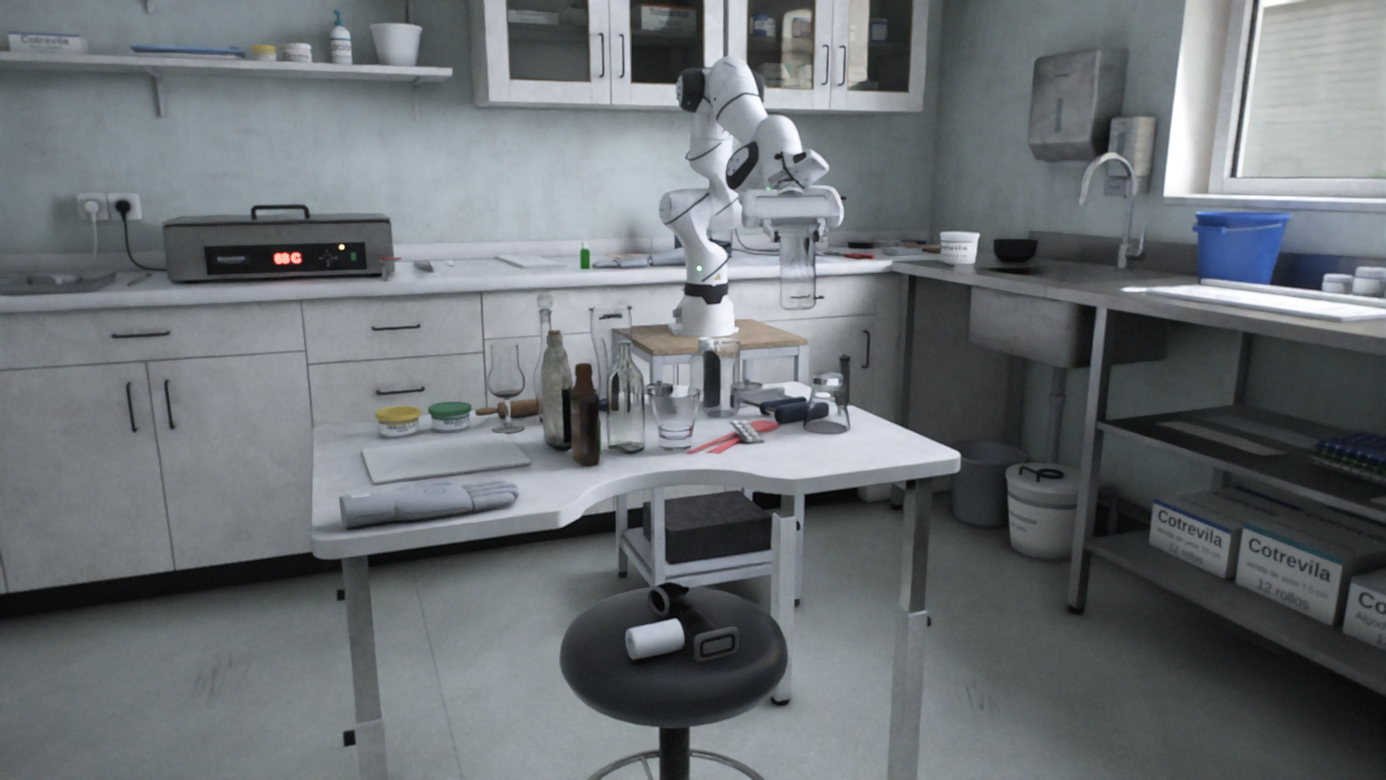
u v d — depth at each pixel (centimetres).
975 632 250.4
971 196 374.0
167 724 209.2
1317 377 248.5
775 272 309.8
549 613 261.5
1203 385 281.4
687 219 243.7
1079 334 262.1
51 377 244.5
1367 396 236.8
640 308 299.6
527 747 200.6
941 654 239.0
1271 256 240.2
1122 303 231.1
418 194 322.9
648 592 156.6
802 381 249.6
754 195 185.5
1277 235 238.4
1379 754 197.8
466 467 144.5
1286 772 191.9
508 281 278.5
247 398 262.9
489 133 327.1
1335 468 206.0
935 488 359.3
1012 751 199.0
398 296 271.8
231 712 213.8
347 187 314.2
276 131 302.9
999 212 359.4
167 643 245.1
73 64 262.7
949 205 387.5
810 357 326.3
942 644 244.1
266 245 262.2
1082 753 198.3
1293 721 209.7
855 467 146.8
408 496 124.5
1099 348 243.5
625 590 275.8
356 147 312.6
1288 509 240.3
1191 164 290.0
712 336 250.5
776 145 190.6
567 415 152.9
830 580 282.3
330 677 228.5
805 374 249.4
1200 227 244.2
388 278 273.0
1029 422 353.7
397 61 294.3
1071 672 230.3
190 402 257.8
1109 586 278.0
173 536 263.6
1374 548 207.8
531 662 235.4
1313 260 244.5
